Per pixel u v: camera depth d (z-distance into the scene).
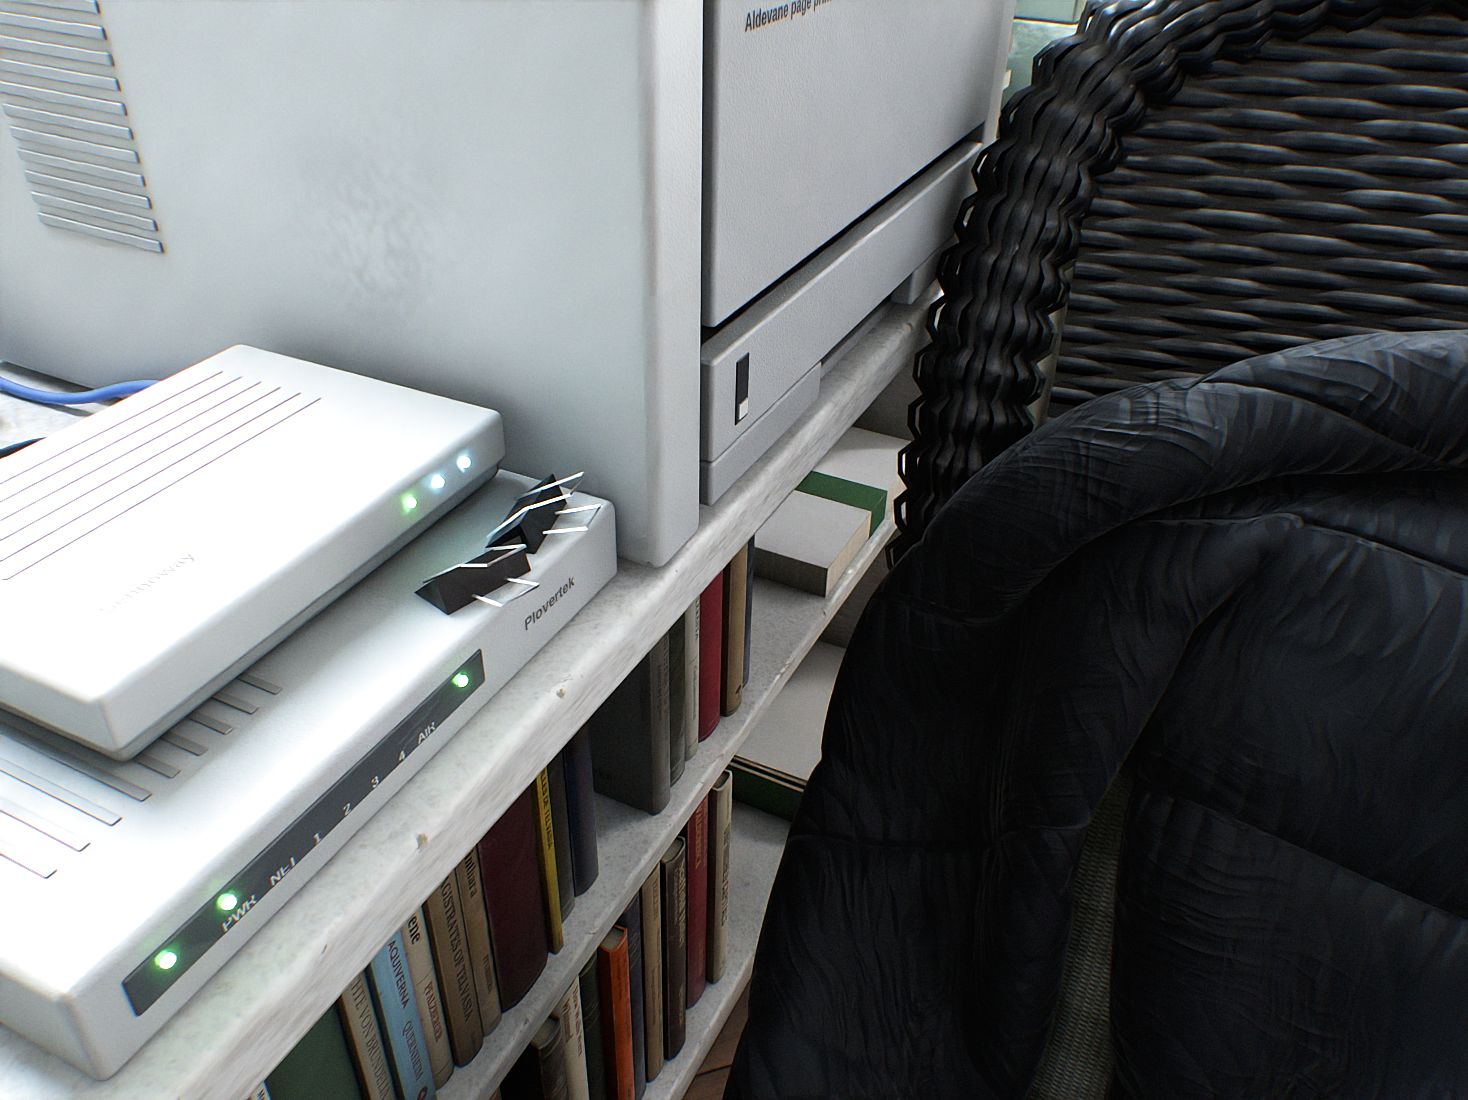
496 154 0.349
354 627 0.335
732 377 0.413
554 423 0.395
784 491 0.503
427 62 0.344
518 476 0.407
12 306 0.509
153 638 0.285
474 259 0.374
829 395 0.543
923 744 0.583
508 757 0.346
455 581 0.341
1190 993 0.478
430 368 0.409
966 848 0.572
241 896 0.273
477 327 0.388
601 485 0.399
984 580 0.533
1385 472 0.503
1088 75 0.567
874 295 0.535
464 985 0.580
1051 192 0.576
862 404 0.572
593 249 0.351
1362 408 0.464
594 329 0.366
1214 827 0.483
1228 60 0.568
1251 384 0.478
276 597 0.312
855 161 0.465
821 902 0.562
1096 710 0.493
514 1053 0.626
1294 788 0.472
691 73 0.332
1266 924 0.472
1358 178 0.557
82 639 0.284
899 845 0.569
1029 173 0.579
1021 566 0.521
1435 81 0.546
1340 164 0.561
